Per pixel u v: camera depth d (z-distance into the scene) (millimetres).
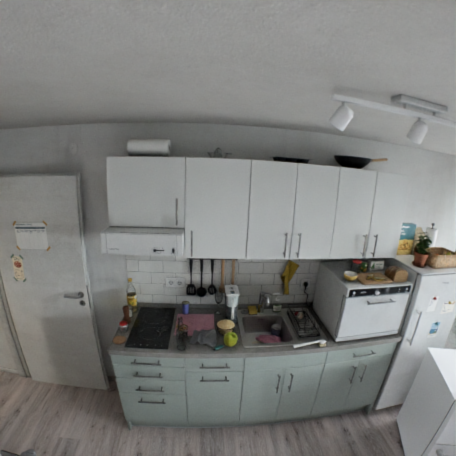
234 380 1719
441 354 1611
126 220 1633
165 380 1670
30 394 1929
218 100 1111
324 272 1995
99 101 1081
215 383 1712
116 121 1713
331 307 1839
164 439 1764
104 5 353
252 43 523
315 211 1737
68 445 1556
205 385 1709
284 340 1957
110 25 425
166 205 1636
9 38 406
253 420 1850
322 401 1872
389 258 2042
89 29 430
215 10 391
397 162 2054
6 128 1642
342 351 1753
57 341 2003
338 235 1796
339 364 1784
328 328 1858
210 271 2113
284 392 1798
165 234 1530
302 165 1656
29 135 1721
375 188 1743
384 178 1729
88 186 1870
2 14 320
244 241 1740
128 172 1564
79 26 413
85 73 693
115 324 2164
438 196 2172
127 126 1798
